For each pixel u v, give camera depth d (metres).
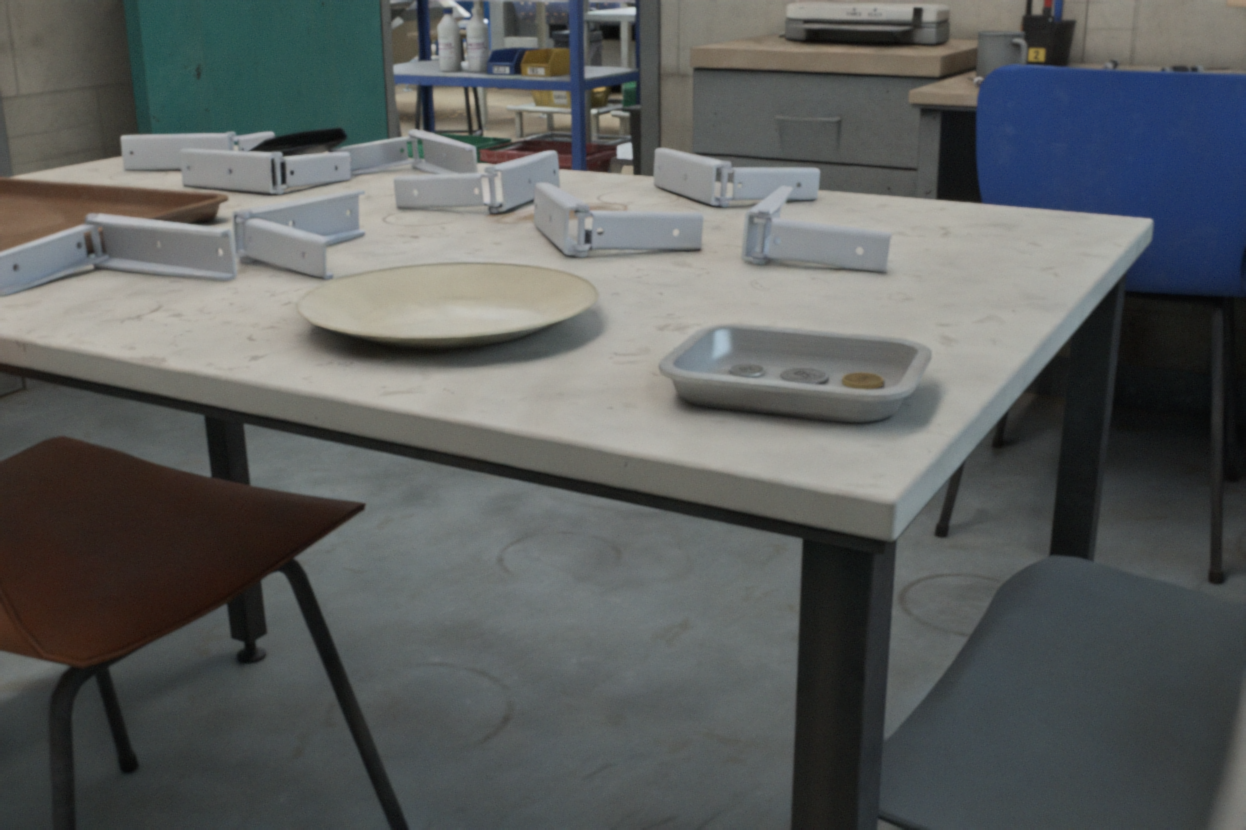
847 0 3.032
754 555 2.297
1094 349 1.241
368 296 0.948
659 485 0.681
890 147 2.620
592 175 1.487
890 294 0.979
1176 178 2.041
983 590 2.163
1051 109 2.076
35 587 1.211
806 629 0.689
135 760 1.707
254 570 1.219
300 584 1.328
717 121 2.779
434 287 0.975
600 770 1.705
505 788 1.670
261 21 3.275
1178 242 2.088
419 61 5.195
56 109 3.149
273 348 0.865
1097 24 2.792
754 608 2.115
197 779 1.690
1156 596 1.144
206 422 1.854
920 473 0.653
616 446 0.690
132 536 1.308
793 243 1.052
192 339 0.887
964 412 0.734
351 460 2.738
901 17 2.738
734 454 0.678
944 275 1.033
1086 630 1.095
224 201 1.259
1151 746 0.949
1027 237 1.162
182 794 1.659
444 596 2.164
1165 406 2.953
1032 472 2.637
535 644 2.014
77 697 1.876
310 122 3.483
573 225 1.227
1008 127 2.121
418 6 5.135
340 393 0.776
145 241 1.074
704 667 1.945
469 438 0.732
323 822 1.606
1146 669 1.044
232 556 1.251
